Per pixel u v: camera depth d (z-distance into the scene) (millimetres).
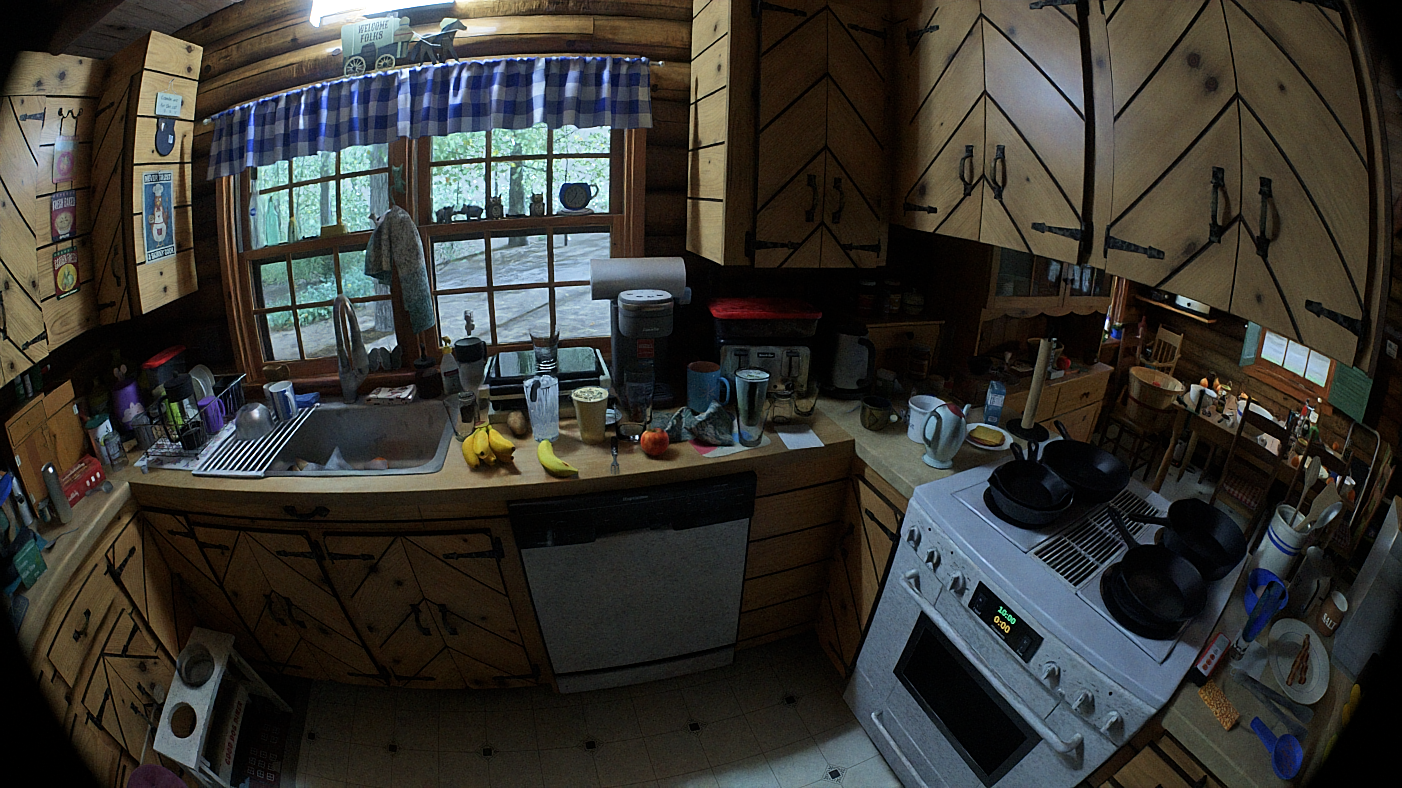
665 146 1524
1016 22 787
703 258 1658
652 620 1255
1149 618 479
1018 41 801
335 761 785
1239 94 338
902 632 1017
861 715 1158
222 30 807
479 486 988
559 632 1173
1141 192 611
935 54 1069
